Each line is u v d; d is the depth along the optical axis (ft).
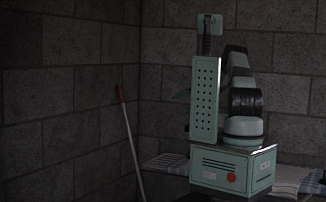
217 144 4.929
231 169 4.833
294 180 6.695
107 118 7.775
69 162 6.826
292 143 8.019
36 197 6.146
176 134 8.692
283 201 5.468
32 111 5.903
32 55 5.795
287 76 7.877
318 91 7.747
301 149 7.984
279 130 8.059
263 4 7.824
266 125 8.122
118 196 8.421
